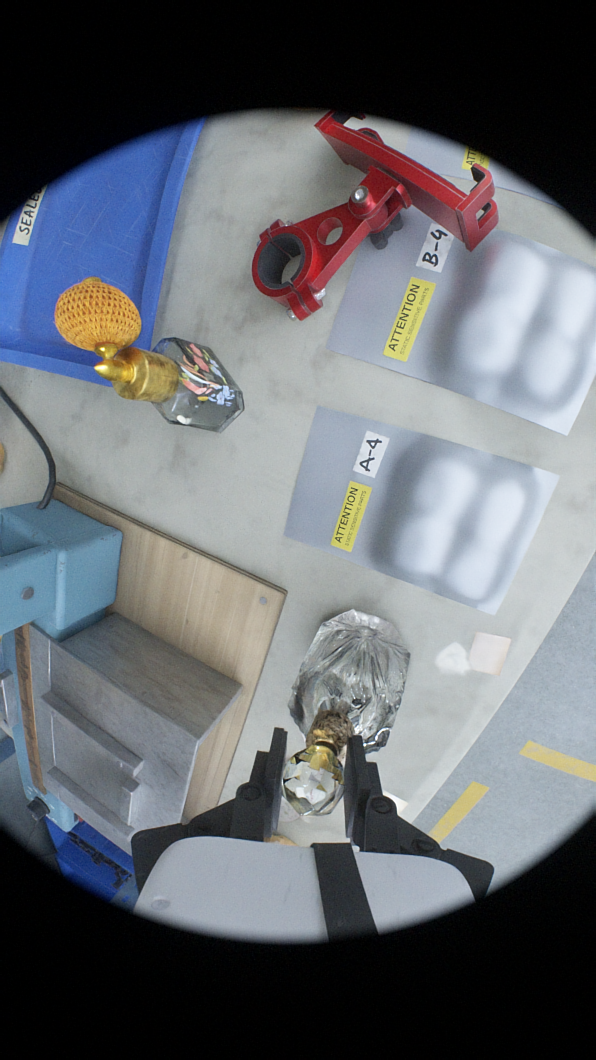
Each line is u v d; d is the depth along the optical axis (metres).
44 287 0.315
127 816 0.302
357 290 0.223
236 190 0.234
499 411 0.211
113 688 0.276
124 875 0.801
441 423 0.225
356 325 0.228
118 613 0.355
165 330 0.280
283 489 0.274
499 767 1.031
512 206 0.179
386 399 0.233
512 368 0.188
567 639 0.887
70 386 0.330
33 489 0.383
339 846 0.106
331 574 0.275
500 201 0.181
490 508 0.206
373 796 0.138
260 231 0.236
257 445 0.274
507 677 0.244
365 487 0.249
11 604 0.245
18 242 0.297
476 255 0.188
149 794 0.297
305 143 0.210
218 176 0.236
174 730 0.260
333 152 0.206
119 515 0.331
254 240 0.239
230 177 0.233
